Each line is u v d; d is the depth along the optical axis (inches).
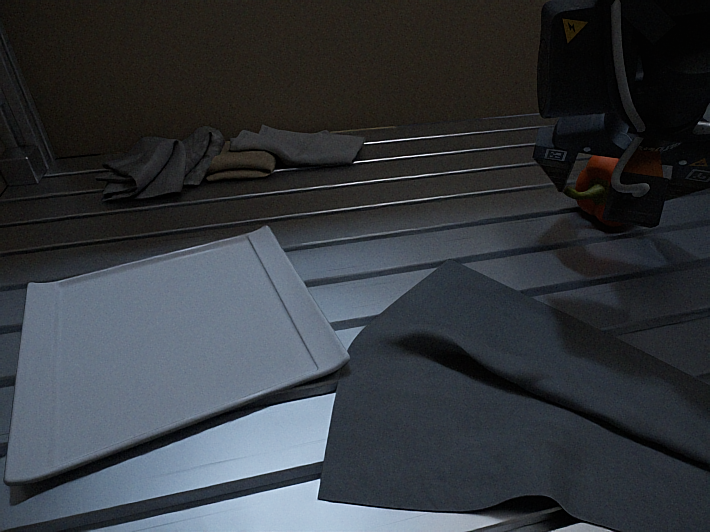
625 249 18.32
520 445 10.99
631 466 11.06
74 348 13.90
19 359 13.00
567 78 11.75
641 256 17.94
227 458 11.32
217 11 23.10
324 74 26.14
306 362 13.45
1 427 11.99
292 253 18.16
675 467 11.03
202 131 25.07
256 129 27.08
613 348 14.08
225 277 16.59
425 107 28.73
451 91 28.51
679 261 17.68
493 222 20.33
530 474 10.21
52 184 22.88
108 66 23.39
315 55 25.43
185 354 13.69
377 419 12.14
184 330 14.48
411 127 28.78
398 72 27.05
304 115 27.26
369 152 25.79
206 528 10.02
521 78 29.08
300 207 20.99
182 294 15.85
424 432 11.83
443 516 10.21
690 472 10.92
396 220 20.08
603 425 11.94
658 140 13.39
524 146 26.74
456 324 14.88
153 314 15.07
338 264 17.58
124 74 23.78
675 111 12.21
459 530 9.98
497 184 22.73
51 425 11.66
